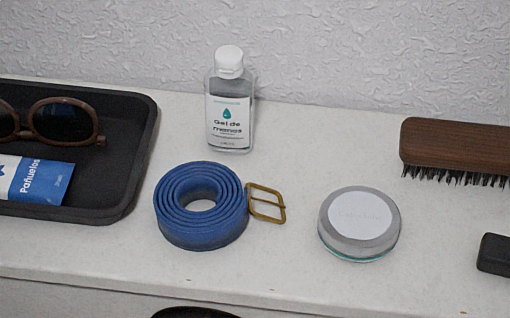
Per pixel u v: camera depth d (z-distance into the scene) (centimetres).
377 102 100.3
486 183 92.2
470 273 86.1
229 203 86.5
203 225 85.0
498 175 94.0
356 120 98.7
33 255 86.7
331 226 86.3
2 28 99.8
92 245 87.5
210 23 95.7
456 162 90.0
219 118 91.6
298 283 85.1
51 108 91.5
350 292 84.5
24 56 102.2
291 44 96.3
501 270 84.9
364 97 100.1
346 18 93.1
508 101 97.9
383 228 86.2
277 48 96.9
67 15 97.4
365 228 86.2
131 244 87.7
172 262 86.4
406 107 100.3
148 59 100.2
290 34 95.4
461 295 84.5
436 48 94.3
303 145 96.3
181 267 86.1
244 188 87.6
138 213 90.1
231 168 94.1
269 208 90.8
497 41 92.7
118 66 101.5
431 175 93.9
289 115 99.1
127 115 97.6
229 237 86.8
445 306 83.7
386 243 85.6
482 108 99.0
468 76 96.2
